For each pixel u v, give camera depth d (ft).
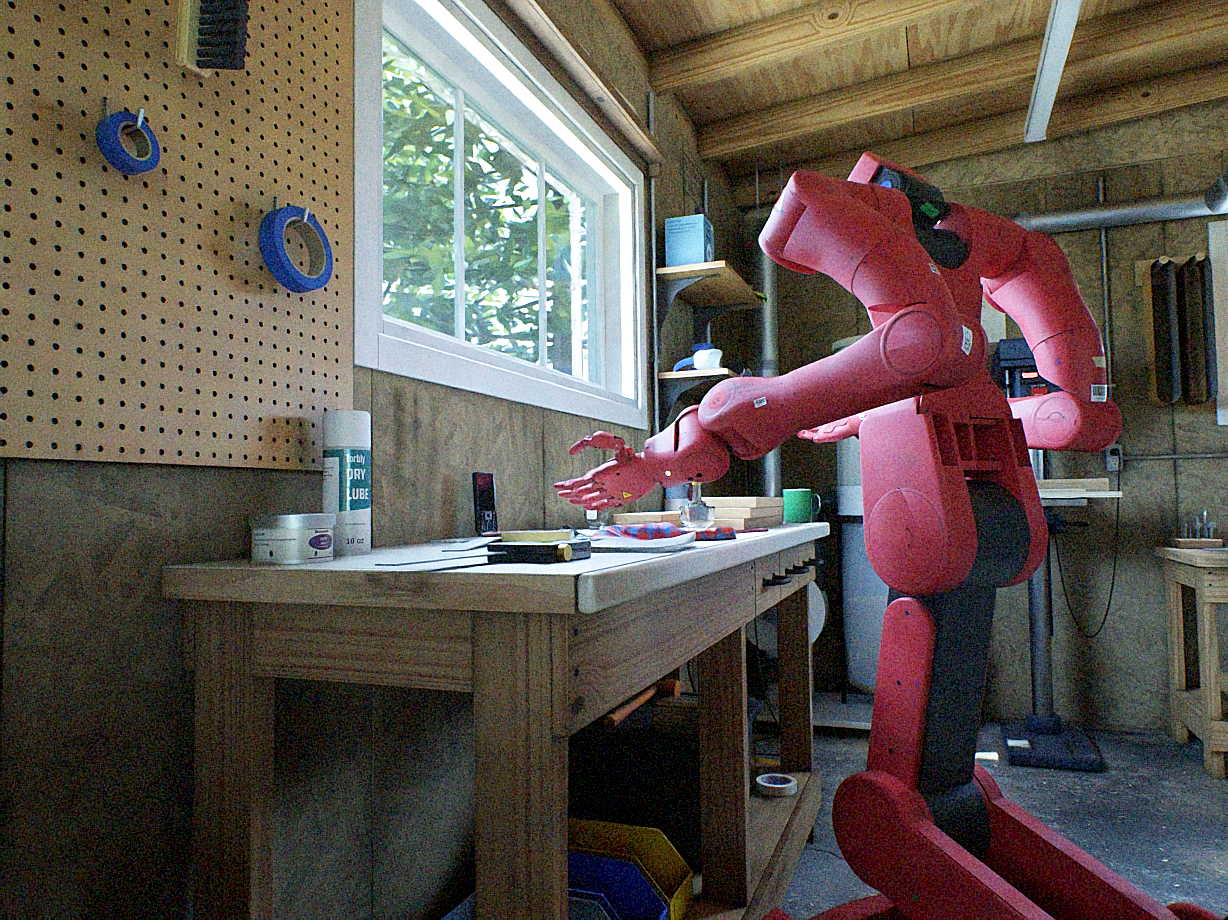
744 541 4.679
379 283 4.636
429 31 5.610
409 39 5.500
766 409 3.632
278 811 3.818
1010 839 3.864
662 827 5.826
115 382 3.042
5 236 2.776
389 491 4.660
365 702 4.411
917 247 3.221
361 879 4.337
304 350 3.955
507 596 2.728
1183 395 11.149
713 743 5.385
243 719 3.231
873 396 3.267
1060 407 4.070
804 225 3.481
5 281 2.693
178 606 3.356
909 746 3.834
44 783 2.838
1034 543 3.770
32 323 2.769
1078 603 11.628
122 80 3.107
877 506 3.871
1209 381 10.958
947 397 3.780
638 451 8.514
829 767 10.050
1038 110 10.257
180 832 3.331
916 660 3.805
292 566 3.158
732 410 3.720
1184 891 6.786
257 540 3.343
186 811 3.360
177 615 3.350
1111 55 9.546
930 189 4.109
